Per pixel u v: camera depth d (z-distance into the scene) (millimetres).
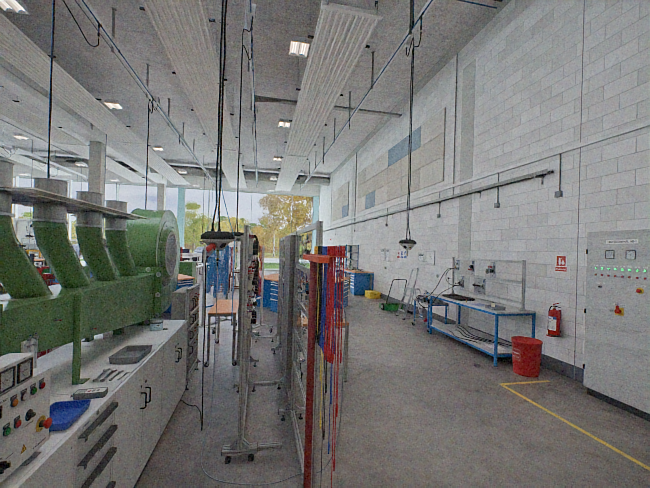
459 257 7280
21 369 1191
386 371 4681
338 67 7213
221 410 3426
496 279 5721
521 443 2988
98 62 8969
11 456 1152
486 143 6517
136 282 2966
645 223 3780
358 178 15008
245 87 10126
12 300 1684
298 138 11929
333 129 13436
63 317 1870
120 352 2495
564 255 4770
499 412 3563
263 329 6879
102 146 13514
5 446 1123
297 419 3291
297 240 3296
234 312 4708
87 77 9802
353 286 12761
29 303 1621
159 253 3608
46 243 1953
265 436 2978
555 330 4728
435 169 8344
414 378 4452
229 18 7087
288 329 3310
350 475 2495
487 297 6354
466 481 2468
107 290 2403
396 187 10732
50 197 1785
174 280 4293
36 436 1281
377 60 8484
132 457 2205
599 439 3092
